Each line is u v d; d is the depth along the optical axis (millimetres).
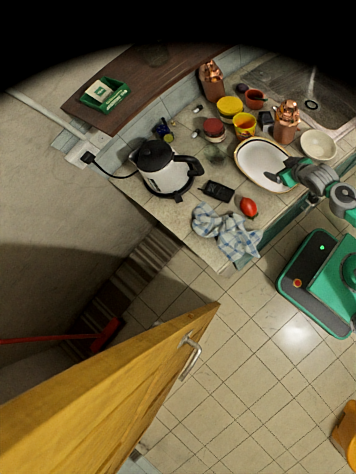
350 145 790
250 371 2059
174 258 1914
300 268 1565
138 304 2052
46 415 257
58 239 1130
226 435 2232
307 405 2056
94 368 376
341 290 1050
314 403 2043
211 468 2338
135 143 905
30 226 902
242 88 749
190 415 2234
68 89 460
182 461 2363
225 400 2153
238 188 951
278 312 1906
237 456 2268
